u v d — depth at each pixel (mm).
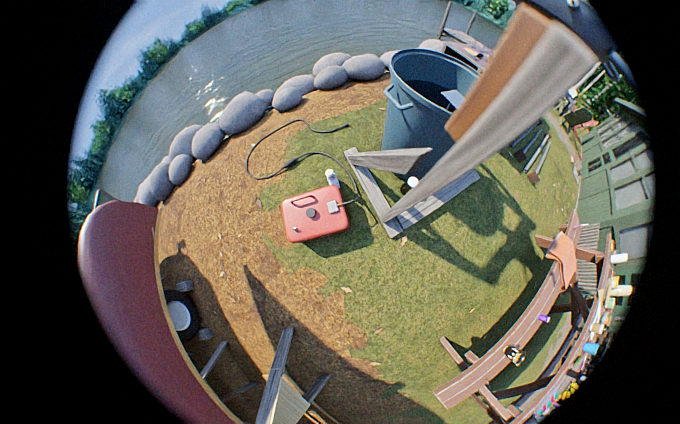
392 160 391
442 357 608
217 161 1069
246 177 1017
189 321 474
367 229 921
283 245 875
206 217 904
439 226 927
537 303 347
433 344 658
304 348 647
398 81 432
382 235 911
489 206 969
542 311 320
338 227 758
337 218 771
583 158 1273
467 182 945
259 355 579
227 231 882
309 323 718
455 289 789
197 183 998
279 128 1149
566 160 1224
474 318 700
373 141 1117
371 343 681
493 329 640
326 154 1064
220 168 1046
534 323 305
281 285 791
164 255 729
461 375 286
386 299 785
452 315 726
